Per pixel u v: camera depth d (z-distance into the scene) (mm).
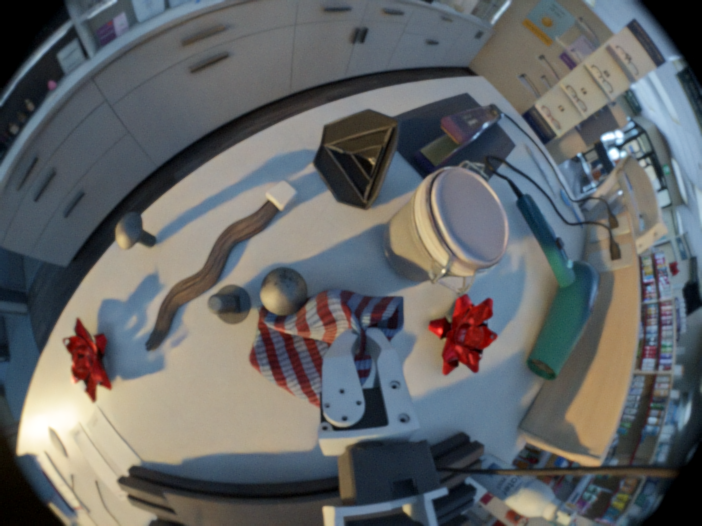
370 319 120
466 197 125
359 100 234
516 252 249
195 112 797
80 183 454
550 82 1313
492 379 204
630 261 183
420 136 240
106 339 108
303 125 207
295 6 544
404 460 58
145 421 110
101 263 126
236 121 1150
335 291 138
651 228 185
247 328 159
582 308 182
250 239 173
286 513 89
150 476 82
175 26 304
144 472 82
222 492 101
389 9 765
